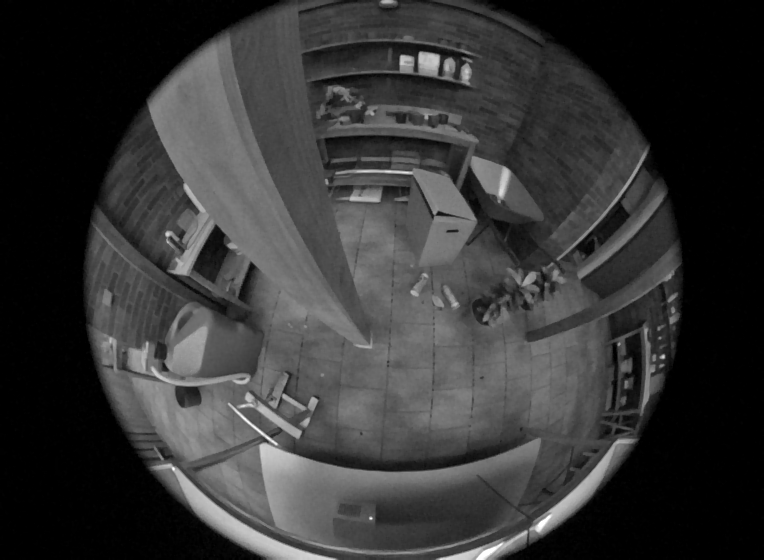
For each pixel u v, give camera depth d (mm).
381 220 1558
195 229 654
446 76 607
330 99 809
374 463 705
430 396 928
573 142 381
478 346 1065
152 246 366
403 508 381
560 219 760
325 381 962
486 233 1537
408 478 509
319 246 173
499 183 1315
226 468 423
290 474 466
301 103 72
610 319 1009
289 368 982
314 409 845
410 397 928
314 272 177
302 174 112
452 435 789
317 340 1079
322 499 394
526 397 850
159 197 326
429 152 1448
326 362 1018
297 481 446
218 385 831
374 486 481
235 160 56
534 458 426
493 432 760
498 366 990
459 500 374
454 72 592
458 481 466
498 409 842
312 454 706
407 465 695
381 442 785
